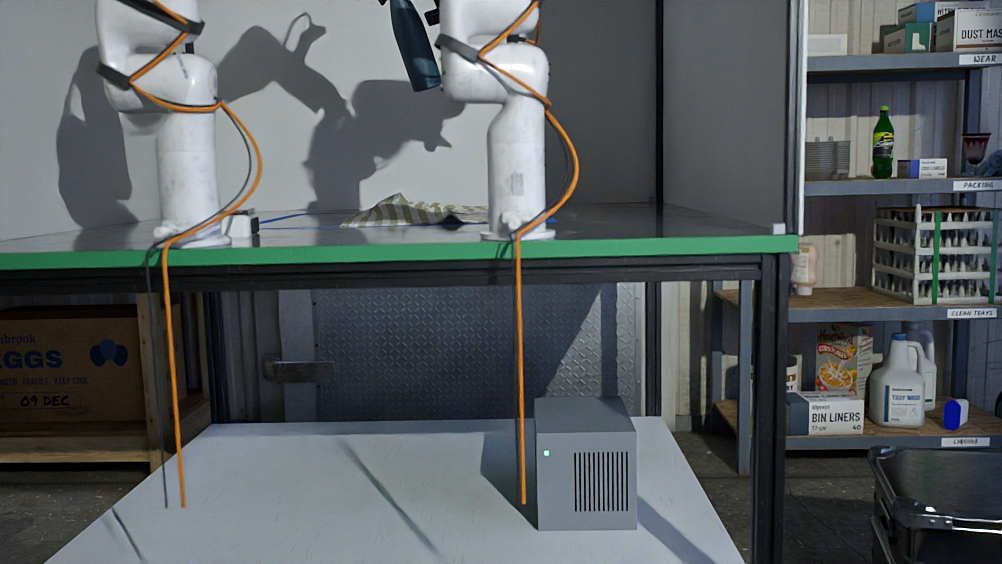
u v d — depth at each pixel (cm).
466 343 313.4
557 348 312.2
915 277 270.1
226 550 178.8
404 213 203.6
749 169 161.7
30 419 289.4
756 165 156.9
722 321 319.7
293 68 260.0
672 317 318.8
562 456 181.8
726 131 179.0
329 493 209.1
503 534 183.1
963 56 257.5
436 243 135.6
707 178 198.2
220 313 268.2
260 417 334.8
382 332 314.3
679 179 233.0
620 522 183.5
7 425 286.2
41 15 180.4
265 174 264.6
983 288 275.7
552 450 181.7
